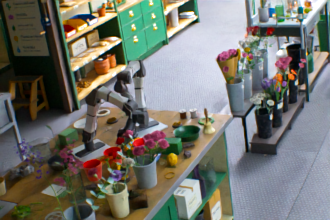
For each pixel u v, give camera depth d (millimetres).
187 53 8069
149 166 2927
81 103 6859
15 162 5601
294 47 6008
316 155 4815
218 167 3868
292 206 4166
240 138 5358
